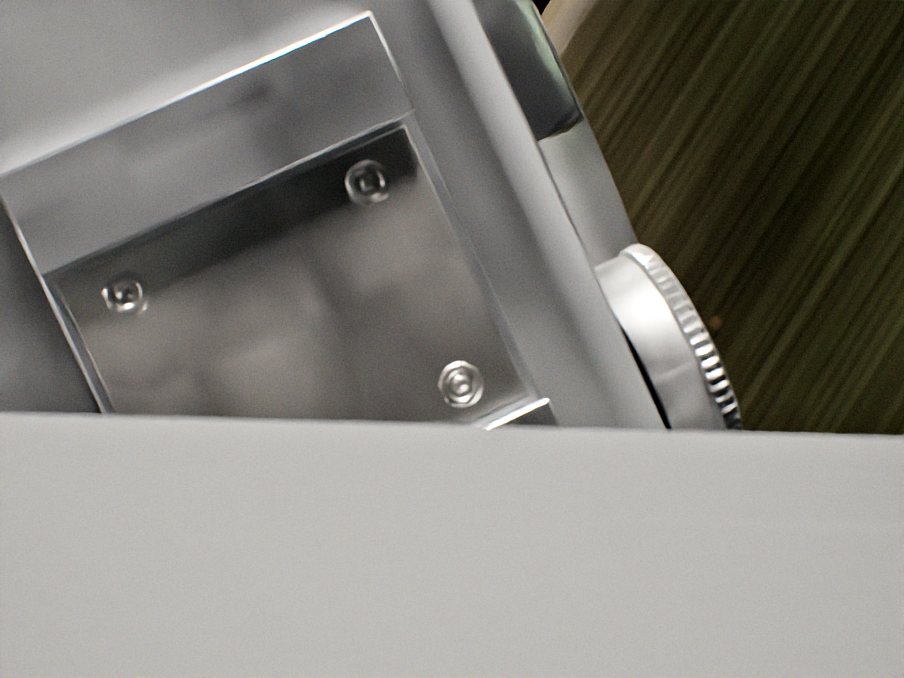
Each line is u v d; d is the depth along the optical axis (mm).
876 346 178
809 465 65
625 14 176
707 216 177
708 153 177
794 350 177
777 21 177
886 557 58
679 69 176
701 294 177
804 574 57
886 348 178
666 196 176
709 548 59
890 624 54
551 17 177
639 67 176
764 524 60
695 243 176
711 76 177
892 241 178
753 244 177
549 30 176
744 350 177
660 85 176
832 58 178
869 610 55
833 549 59
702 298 177
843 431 178
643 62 176
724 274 177
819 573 57
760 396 177
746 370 177
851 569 57
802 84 177
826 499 62
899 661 52
